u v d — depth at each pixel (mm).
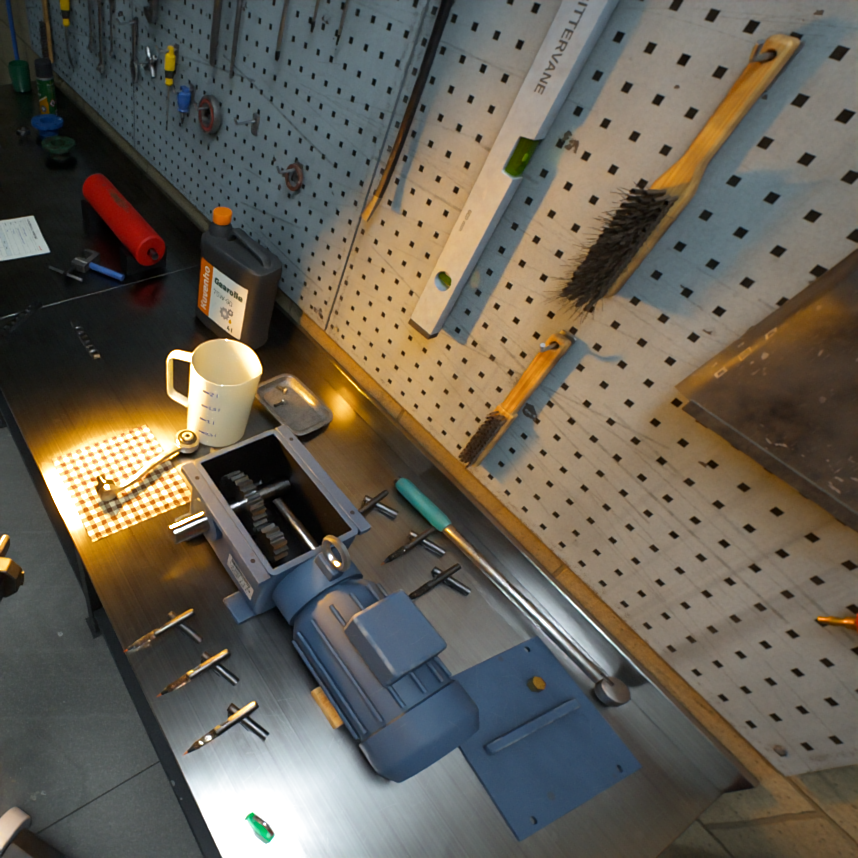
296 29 1028
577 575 908
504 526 1034
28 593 1905
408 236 969
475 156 814
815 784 729
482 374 960
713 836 881
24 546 2014
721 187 590
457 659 933
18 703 1687
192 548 1037
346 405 1288
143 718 1509
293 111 1140
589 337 762
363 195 1026
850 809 704
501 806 796
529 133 704
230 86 1255
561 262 760
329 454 1194
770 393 568
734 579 709
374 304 1098
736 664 742
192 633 923
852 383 512
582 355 779
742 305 609
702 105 581
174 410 1251
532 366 827
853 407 518
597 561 868
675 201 611
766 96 539
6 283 1510
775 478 636
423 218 929
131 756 1614
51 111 2123
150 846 1485
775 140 544
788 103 528
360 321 1150
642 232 619
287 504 979
